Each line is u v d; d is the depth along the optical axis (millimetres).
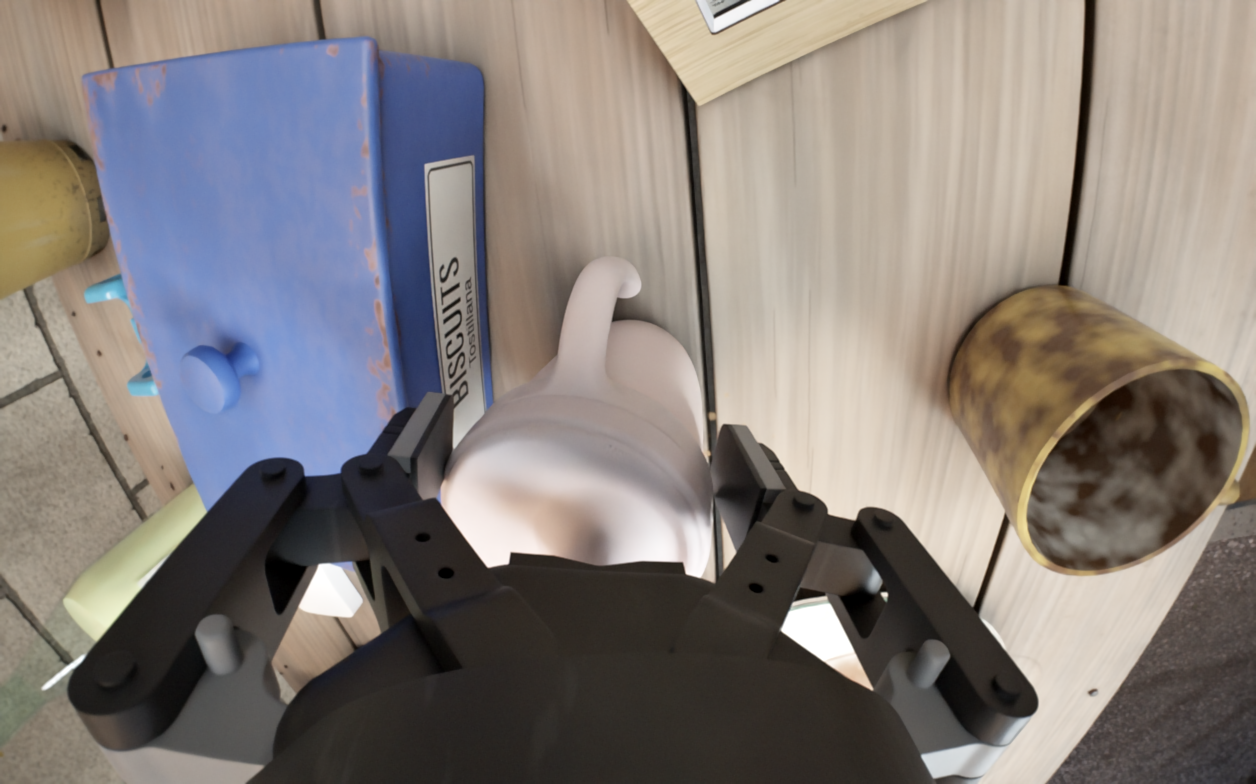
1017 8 153
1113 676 295
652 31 127
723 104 181
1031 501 187
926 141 178
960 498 241
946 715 72
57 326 480
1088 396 128
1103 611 267
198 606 56
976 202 184
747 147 187
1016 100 166
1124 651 283
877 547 105
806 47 160
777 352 220
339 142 125
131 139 129
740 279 209
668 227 202
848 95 175
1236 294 181
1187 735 1539
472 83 174
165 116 125
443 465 134
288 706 51
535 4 171
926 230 191
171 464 309
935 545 255
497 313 226
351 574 325
